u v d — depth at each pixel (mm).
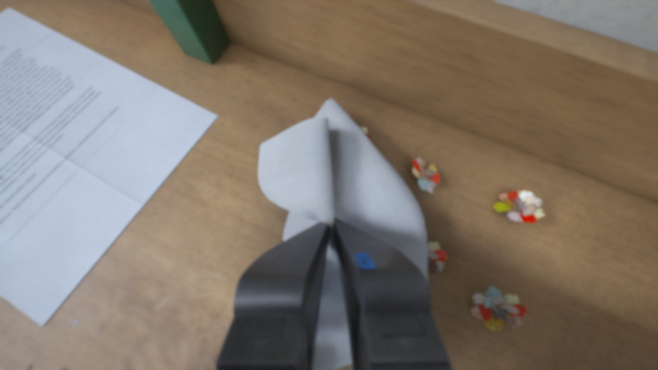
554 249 165
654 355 146
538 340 147
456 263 160
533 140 175
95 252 155
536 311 152
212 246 159
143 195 168
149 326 143
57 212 162
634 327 151
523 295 155
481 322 149
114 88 196
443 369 56
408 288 67
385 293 67
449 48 141
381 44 156
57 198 165
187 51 202
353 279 81
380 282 68
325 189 133
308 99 199
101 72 200
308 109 196
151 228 161
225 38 207
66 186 168
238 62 209
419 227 138
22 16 217
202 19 178
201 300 148
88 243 156
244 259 157
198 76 203
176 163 176
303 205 138
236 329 63
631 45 120
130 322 143
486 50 133
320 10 153
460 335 147
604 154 161
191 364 138
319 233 111
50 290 147
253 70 207
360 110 197
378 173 147
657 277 161
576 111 143
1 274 149
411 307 67
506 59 133
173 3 158
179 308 147
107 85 196
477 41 131
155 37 215
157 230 161
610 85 124
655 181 163
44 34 211
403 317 66
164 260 155
